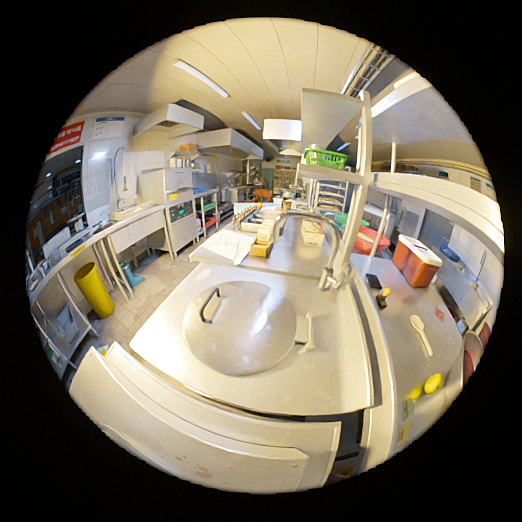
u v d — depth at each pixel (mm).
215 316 375
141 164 1582
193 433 87
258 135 3691
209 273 583
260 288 498
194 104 1363
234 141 2758
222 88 1046
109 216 1158
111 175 1107
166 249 2025
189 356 283
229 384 239
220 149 3442
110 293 1286
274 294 477
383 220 648
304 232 867
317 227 885
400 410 93
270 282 560
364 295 406
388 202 593
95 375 76
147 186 1632
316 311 441
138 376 192
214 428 141
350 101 246
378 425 82
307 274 613
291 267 654
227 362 272
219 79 813
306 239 843
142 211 1379
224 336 325
